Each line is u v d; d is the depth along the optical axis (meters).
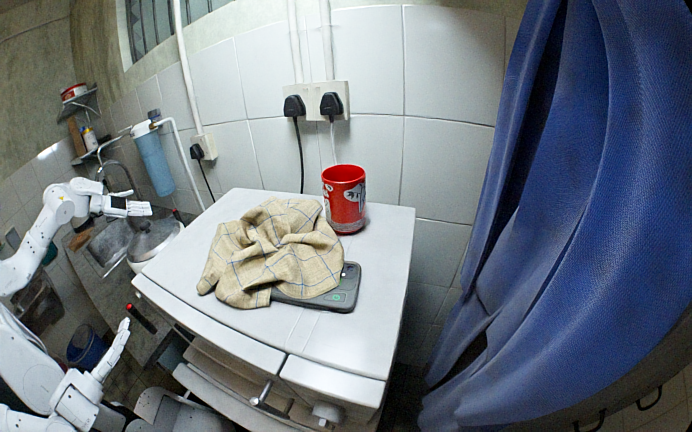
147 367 0.383
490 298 0.361
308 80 0.457
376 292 0.286
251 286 0.287
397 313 0.257
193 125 0.642
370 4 0.323
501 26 0.254
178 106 0.615
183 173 0.802
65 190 0.363
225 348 0.231
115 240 0.992
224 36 0.441
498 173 0.320
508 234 0.312
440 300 0.714
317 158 0.569
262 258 0.315
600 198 0.086
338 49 0.397
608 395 0.080
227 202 0.516
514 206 0.350
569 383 0.074
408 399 0.938
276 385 0.271
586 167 0.140
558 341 0.104
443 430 0.374
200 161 0.665
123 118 0.759
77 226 0.921
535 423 0.172
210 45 0.464
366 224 0.405
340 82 0.411
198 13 0.482
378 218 0.416
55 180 0.808
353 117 0.477
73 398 0.143
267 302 0.274
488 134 0.389
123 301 0.532
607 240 0.080
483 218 0.378
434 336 0.856
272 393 0.390
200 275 0.329
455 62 0.335
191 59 0.498
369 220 0.413
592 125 0.118
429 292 0.709
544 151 0.195
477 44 0.297
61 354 0.727
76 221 0.908
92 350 0.887
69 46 0.575
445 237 0.569
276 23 0.391
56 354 0.680
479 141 0.405
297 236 0.343
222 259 0.342
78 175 0.994
